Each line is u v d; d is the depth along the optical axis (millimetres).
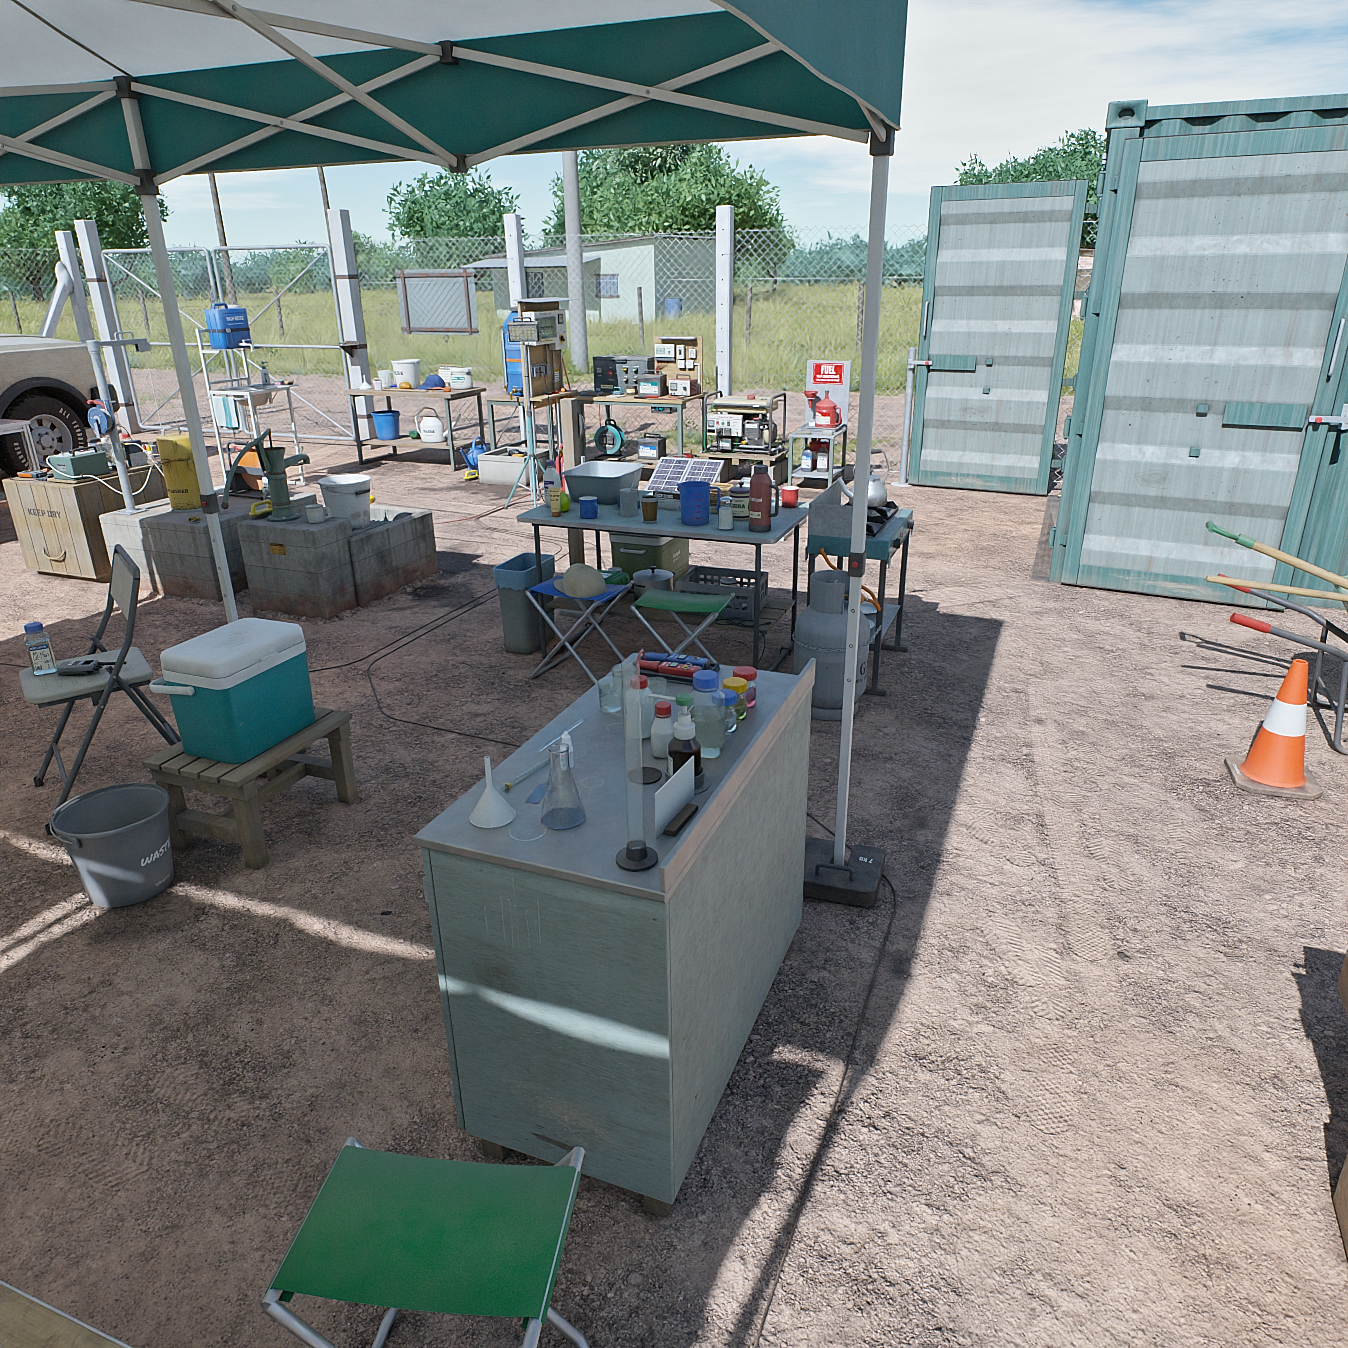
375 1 2334
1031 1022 2359
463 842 1699
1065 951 2601
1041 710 4014
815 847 2971
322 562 5043
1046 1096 2147
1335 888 2848
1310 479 4819
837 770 3557
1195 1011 2386
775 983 2497
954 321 7597
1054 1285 1749
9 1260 1819
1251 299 4698
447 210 44487
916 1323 1689
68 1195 1947
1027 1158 1999
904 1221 1870
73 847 2712
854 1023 2363
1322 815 3225
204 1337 1682
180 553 5424
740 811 1912
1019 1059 2249
